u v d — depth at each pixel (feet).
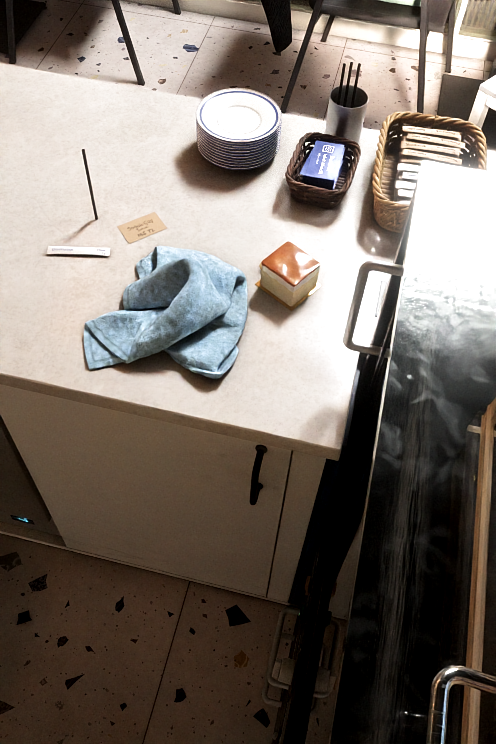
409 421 1.951
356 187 4.120
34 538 5.592
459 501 1.823
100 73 9.573
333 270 3.753
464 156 4.242
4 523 5.652
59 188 4.031
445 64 9.964
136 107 4.465
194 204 3.996
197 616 5.620
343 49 10.085
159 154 4.223
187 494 4.157
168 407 3.248
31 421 3.851
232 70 9.713
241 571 5.043
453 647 1.620
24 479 4.580
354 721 1.527
